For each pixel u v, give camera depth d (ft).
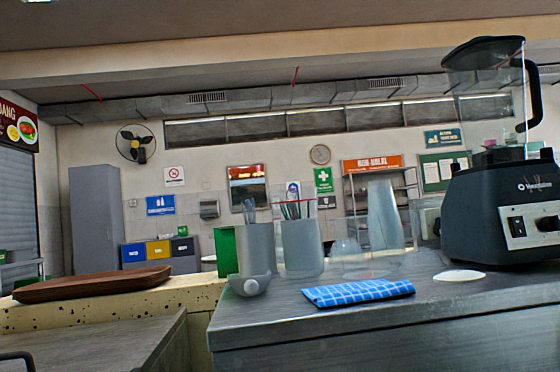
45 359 2.420
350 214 19.426
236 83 17.493
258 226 3.290
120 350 2.439
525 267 2.360
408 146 19.975
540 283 1.917
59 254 17.826
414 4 12.201
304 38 13.116
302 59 13.299
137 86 16.498
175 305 3.617
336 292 1.987
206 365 3.585
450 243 2.781
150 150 18.053
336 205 19.385
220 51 12.849
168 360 2.655
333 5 11.754
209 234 18.801
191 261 17.343
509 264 2.285
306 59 13.336
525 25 13.809
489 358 1.870
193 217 18.814
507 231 2.282
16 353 2.159
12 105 14.911
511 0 12.605
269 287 2.690
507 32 13.729
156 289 3.628
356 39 13.258
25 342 3.040
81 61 12.463
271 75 16.991
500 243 2.288
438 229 3.541
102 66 12.502
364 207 19.512
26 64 12.319
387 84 18.554
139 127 18.993
